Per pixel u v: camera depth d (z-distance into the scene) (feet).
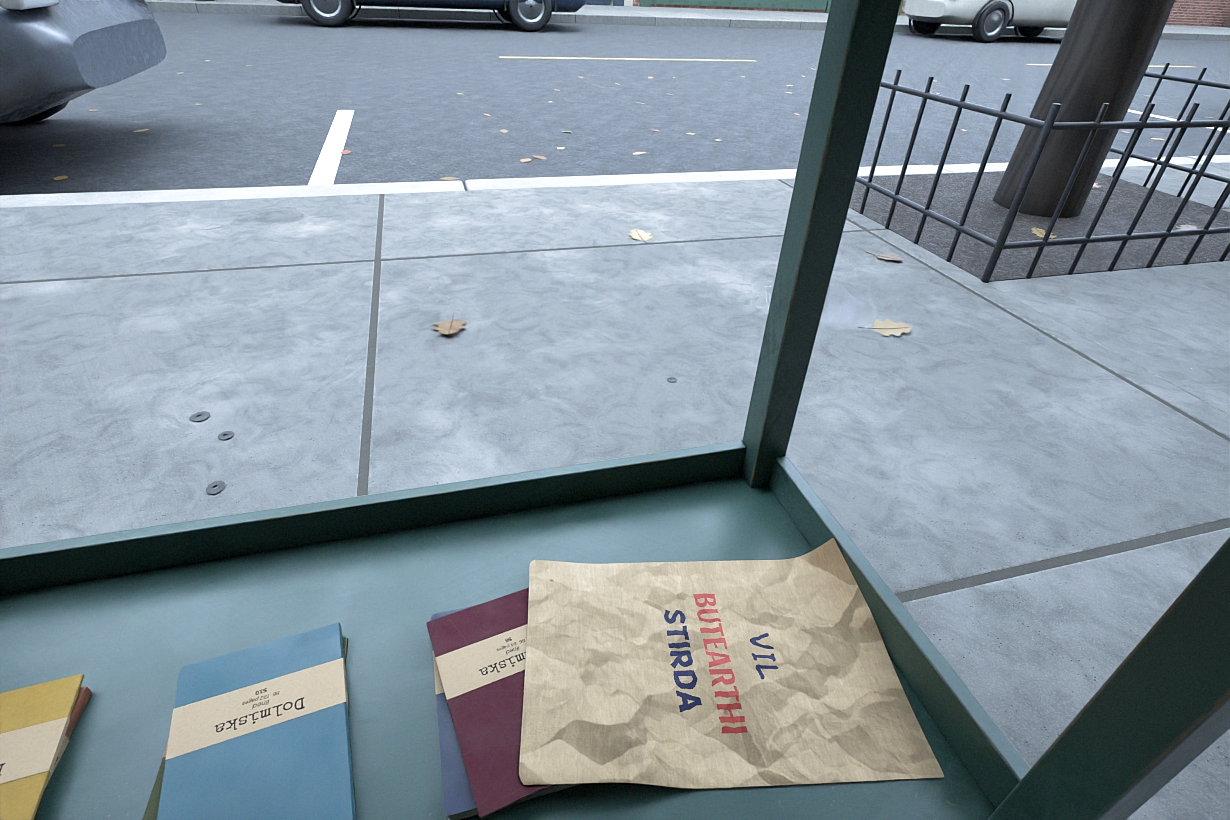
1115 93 6.714
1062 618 2.684
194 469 3.233
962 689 1.660
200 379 3.912
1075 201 7.328
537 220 6.613
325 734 1.593
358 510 2.140
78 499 3.024
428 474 3.269
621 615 1.969
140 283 4.998
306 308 4.758
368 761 1.592
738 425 3.737
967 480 3.407
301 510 2.099
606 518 2.331
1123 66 6.576
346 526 2.165
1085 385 4.287
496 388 3.960
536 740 1.594
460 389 3.934
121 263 5.290
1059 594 2.790
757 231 6.613
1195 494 3.390
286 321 4.577
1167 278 5.978
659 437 3.609
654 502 2.412
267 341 4.329
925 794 1.581
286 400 3.766
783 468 2.383
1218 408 4.104
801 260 1.960
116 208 6.397
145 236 5.807
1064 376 4.376
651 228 6.553
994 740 1.551
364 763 1.588
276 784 1.493
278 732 1.593
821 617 2.002
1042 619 2.675
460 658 1.780
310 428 3.553
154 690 1.722
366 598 1.997
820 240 1.935
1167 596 2.805
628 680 1.765
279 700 1.660
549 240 6.143
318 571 2.077
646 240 6.254
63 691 1.656
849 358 4.459
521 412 3.757
